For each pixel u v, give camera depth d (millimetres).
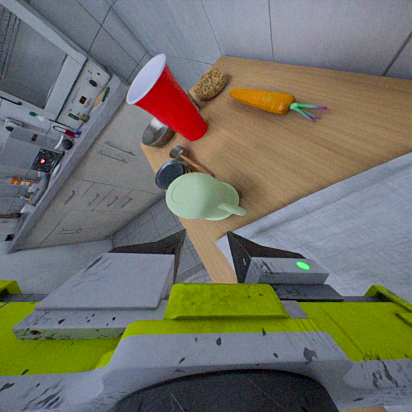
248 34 233
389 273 106
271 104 187
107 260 59
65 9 597
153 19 433
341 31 148
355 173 139
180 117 221
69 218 1195
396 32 123
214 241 206
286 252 82
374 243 115
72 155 694
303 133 176
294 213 154
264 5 181
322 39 166
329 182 149
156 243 83
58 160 928
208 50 354
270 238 153
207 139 272
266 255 77
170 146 339
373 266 111
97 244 1829
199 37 337
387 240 111
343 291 115
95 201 1130
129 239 1769
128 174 1006
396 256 106
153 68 194
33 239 1262
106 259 60
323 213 134
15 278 1177
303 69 199
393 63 141
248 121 229
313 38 171
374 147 136
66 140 710
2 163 750
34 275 1261
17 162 774
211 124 277
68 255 1537
